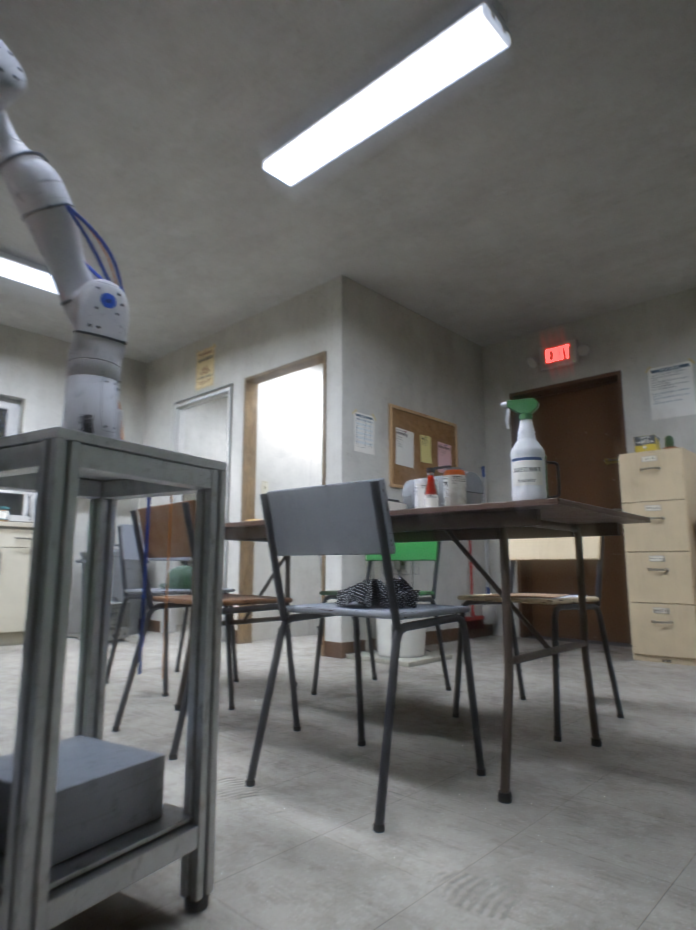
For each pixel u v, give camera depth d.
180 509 2.021
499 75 2.502
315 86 2.561
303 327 4.430
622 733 2.101
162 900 1.043
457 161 3.031
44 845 0.786
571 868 1.158
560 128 2.803
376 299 4.468
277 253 3.923
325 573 3.981
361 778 1.646
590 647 4.367
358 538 1.539
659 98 2.623
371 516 1.505
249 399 4.830
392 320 4.587
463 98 2.625
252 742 1.981
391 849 1.233
